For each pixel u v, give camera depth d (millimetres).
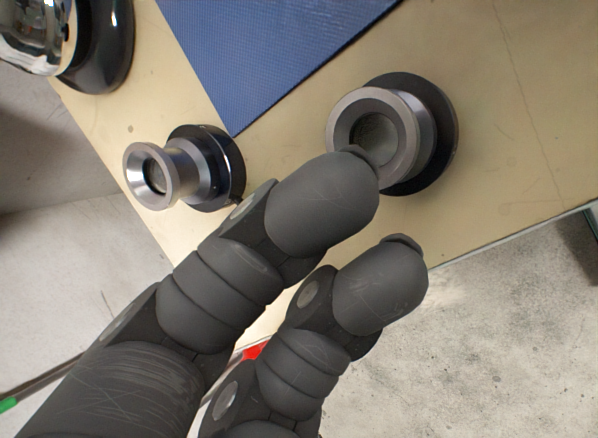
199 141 162
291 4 133
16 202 895
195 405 64
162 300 66
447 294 977
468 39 116
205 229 201
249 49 146
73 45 157
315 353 75
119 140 204
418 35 121
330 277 80
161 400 56
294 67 141
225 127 166
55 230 991
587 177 116
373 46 129
